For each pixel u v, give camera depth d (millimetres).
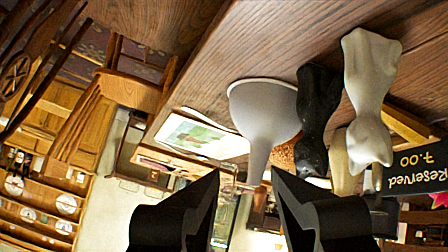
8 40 2065
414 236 4874
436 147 305
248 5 211
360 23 194
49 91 2568
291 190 118
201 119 521
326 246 80
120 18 738
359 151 174
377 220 493
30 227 2531
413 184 328
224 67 317
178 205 111
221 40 268
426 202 4567
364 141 170
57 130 2529
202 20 678
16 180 2585
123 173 3136
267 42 253
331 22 204
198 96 418
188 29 728
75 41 731
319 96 253
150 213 92
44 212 2533
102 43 1825
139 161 1432
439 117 284
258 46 262
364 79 184
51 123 2520
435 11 154
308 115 249
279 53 264
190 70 344
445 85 225
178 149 860
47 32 549
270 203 1195
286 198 125
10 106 2379
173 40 797
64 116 1766
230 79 342
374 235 481
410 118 281
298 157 240
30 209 2468
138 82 1182
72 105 2636
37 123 2464
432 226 4609
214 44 277
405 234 4761
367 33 195
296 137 421
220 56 297
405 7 163
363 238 81
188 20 690
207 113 481
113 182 3070
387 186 378
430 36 178
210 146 690
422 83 236
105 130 2716
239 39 259
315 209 87
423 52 197
